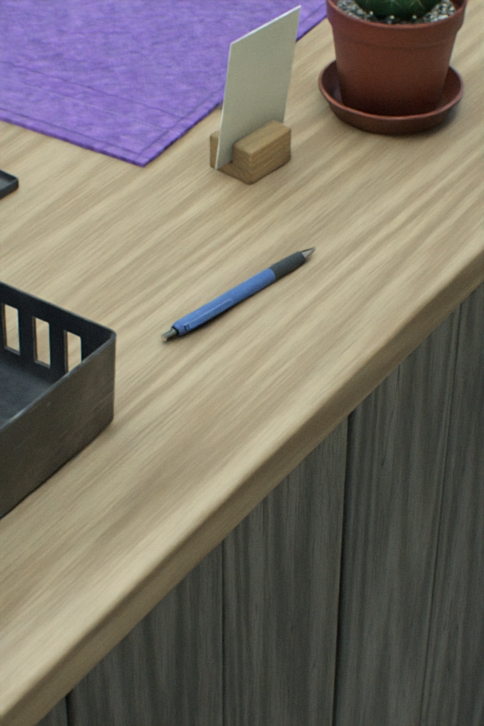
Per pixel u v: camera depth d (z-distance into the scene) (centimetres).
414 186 127.6
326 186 127.6
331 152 131.2
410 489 133.7
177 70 140.1
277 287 117.8
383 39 127.7
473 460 144.1
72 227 123.3
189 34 144.9
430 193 126.9
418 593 143.8
